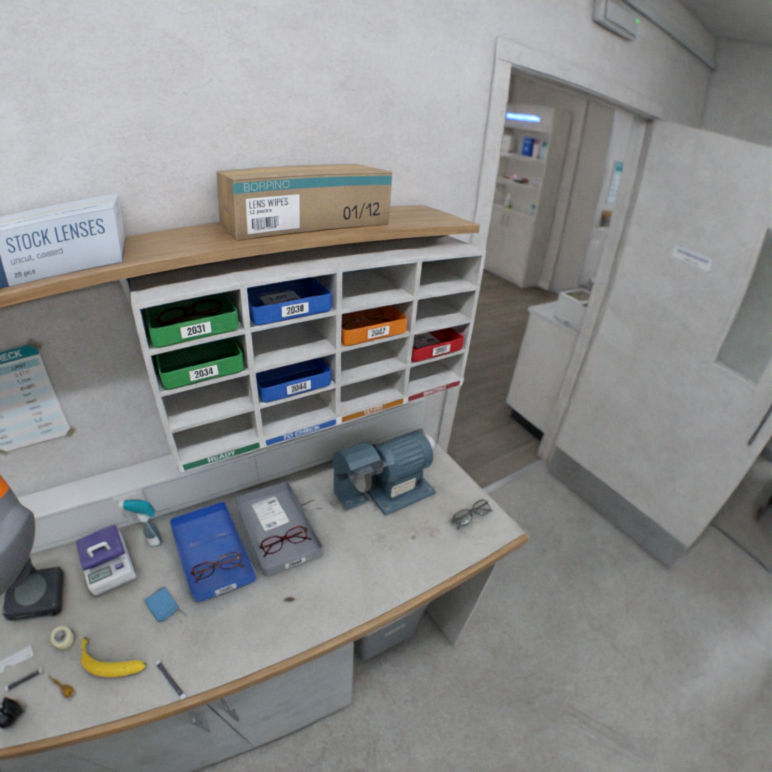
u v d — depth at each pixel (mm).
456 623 1590
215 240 761
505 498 2414
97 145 671
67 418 915
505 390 3367
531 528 2230
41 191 653
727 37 1362
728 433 1579
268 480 1257
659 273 1695
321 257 866
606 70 1209
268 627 875
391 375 1134
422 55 904
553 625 1737
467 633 1713
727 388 1546
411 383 1155
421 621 1760
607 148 4080
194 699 709
